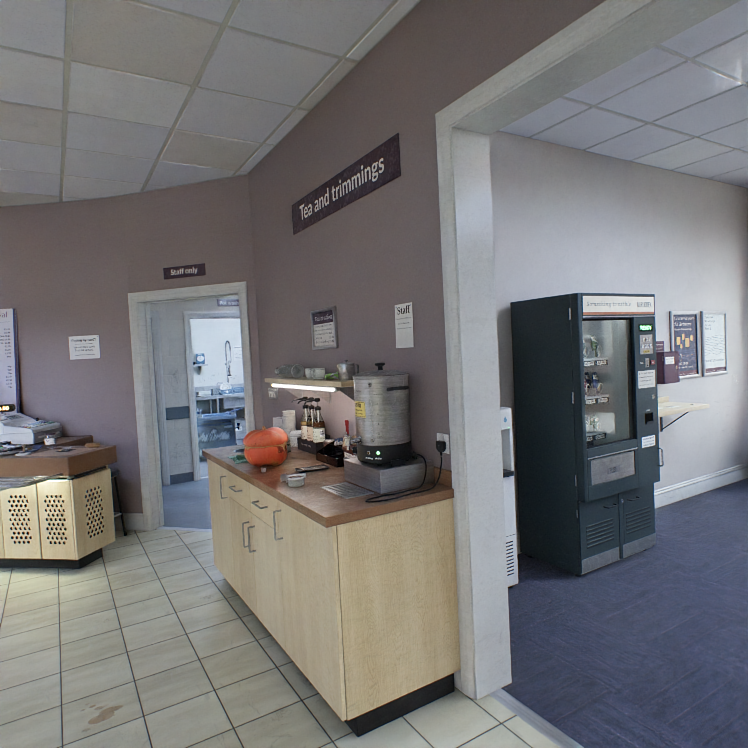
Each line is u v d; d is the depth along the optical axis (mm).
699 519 4360
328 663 2107
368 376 2324
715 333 5209
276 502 2501
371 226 2758
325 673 2139
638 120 3670
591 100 3317
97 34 2406
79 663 2707
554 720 2124
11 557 3958
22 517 3928
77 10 2237
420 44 2316
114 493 4871
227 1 2229
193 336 9987
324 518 1979
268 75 2827
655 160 4499
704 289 5119
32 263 4858
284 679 2485
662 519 4405
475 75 2042
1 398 4864
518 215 3832
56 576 3854
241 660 2660
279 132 3553
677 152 4331
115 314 4781
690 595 3091
